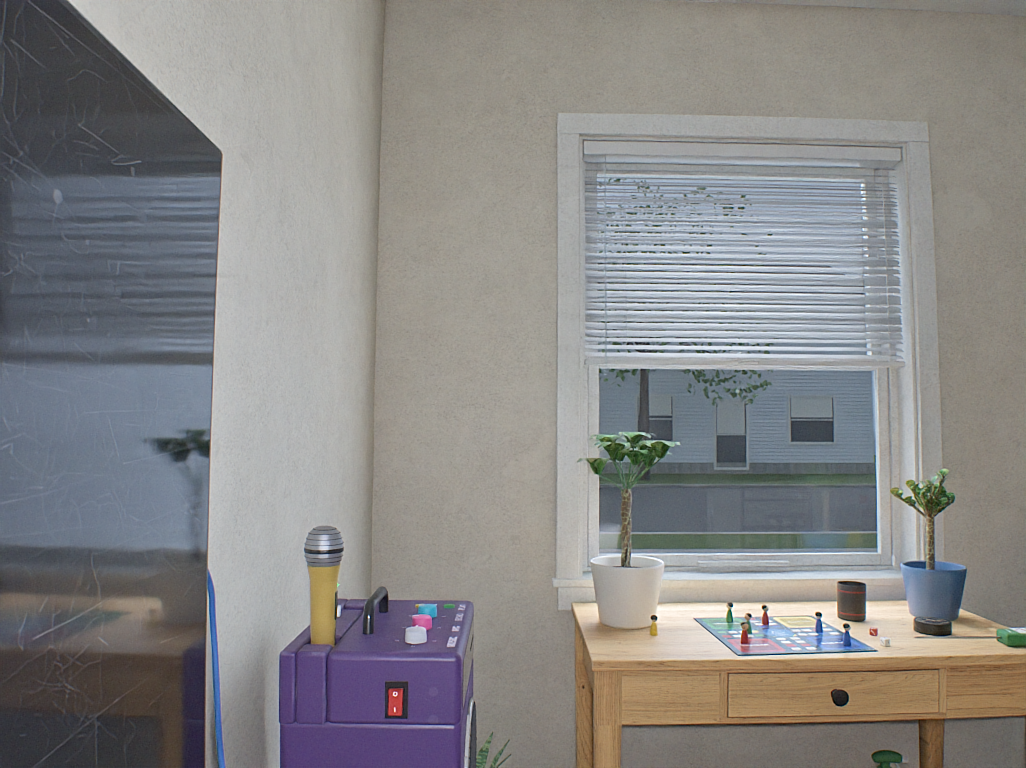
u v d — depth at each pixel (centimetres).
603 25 206.3
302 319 129.7
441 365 199.4
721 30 206.4
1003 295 201.6
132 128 45.0
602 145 204.3
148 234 47.5
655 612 167.7
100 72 41.2
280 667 90.9
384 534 196.2
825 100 205.2
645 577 163.3
